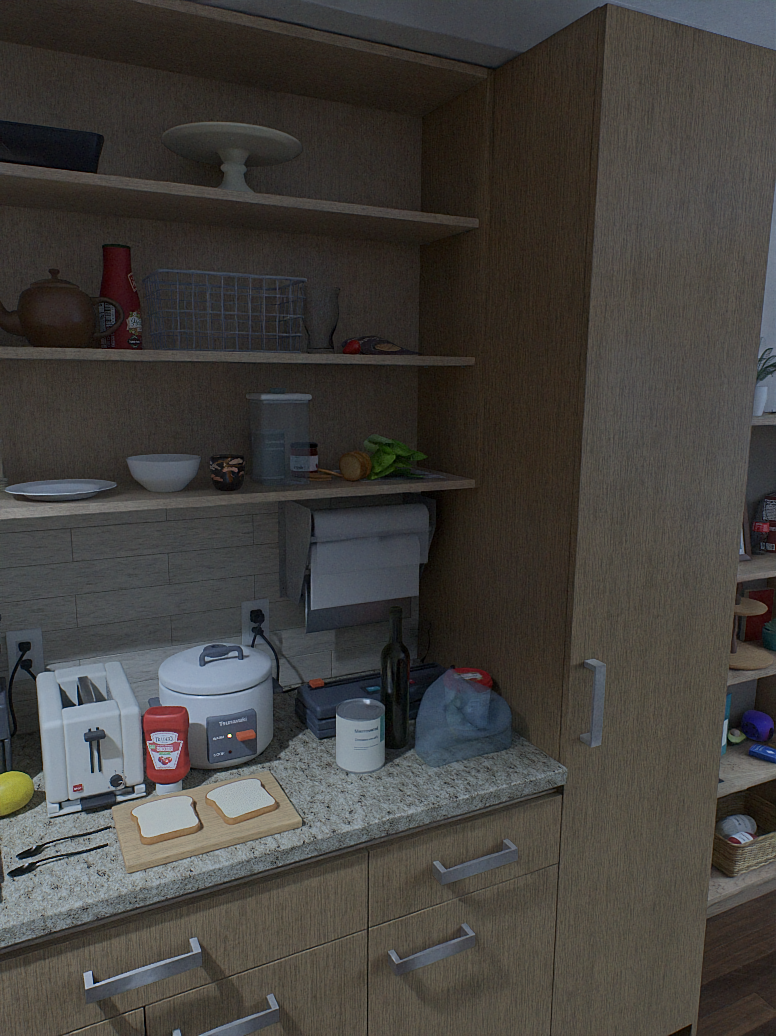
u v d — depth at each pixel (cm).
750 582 269.0
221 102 166.9
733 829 267.7
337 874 138.6
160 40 146.3
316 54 151.8
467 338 176.9
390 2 142.2
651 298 149.0
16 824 137.1
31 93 151.1
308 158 177.3
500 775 154.9
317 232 176.9
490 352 172.5
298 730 173.6
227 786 144.1
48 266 157.3
